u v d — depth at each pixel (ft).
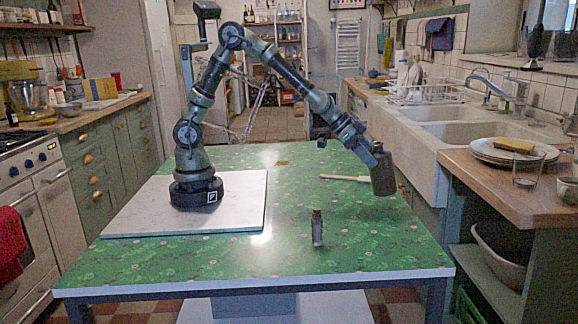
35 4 8.894
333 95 14.813
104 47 10.501
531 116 5.571
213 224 3.272
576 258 2.934
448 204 4.526
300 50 22.778
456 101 6.882
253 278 2.599
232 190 3.980
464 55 7.544
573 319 3.146
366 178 4.172
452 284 4.923
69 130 6.656
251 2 22.185
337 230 3.171
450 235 4.662
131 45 10.486
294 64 23.069
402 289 6.428
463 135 5.564
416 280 2.679
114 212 8.451
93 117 7.485
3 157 5.152
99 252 3.008
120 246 3.082
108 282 2.626
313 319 4.830
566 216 2.757
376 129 7.312
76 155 7.061
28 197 5.330
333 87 15.067
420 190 4.936
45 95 7.170
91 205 7.553
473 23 7.525
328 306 5.047
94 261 2.887
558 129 4.900
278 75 22.567
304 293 5.321
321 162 4.860
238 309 4.867
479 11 7.448
